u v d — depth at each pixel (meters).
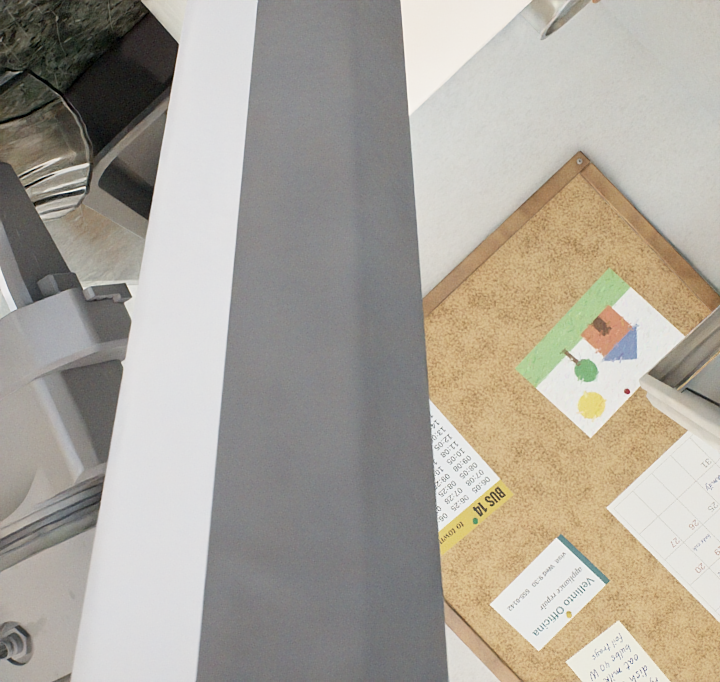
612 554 1.657
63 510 0.402
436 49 0.391
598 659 1.667
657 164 1.630
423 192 1.661
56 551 0.381
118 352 0.415
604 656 1.666
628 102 1.629
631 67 1.626
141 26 0.560
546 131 1.641
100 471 0.394
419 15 0.391
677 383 1.220
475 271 1.651
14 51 0.488
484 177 1.652
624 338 1.637
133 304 1.707
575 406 1.648
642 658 1.661
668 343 1.632
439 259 1.664
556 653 1.672
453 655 1.696
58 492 0.391
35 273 0.410
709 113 1.619
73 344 0.391
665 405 1.108
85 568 0.382
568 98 1.636
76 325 0.393
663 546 1.650
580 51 1.631
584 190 1.631
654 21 1.495
